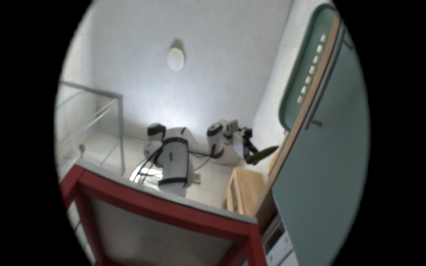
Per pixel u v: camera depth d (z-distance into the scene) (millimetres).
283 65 1666
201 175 2208
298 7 1476
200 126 2339
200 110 2229
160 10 1684
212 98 2155
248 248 296
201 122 2311
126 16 1686
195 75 2020
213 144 846
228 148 2517
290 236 347
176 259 403
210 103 2186
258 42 1853
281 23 1753
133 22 1722
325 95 319
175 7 1677
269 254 493
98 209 315
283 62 1676
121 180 282
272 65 1957
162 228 337
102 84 2030
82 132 975
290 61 1528
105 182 264
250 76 2033
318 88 348
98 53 1847
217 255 392
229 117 2282
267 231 542
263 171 1714
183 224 283
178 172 555
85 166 265
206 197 1988
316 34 484
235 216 328
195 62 1951
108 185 263
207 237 353
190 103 2182
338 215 233
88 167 267
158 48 1867
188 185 694
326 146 296
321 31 461
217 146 854
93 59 1875
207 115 2264
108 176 275
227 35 1820
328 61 320
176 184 513
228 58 1935
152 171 2052
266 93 2005
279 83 1699
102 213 320
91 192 250
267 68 1989
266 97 1984
